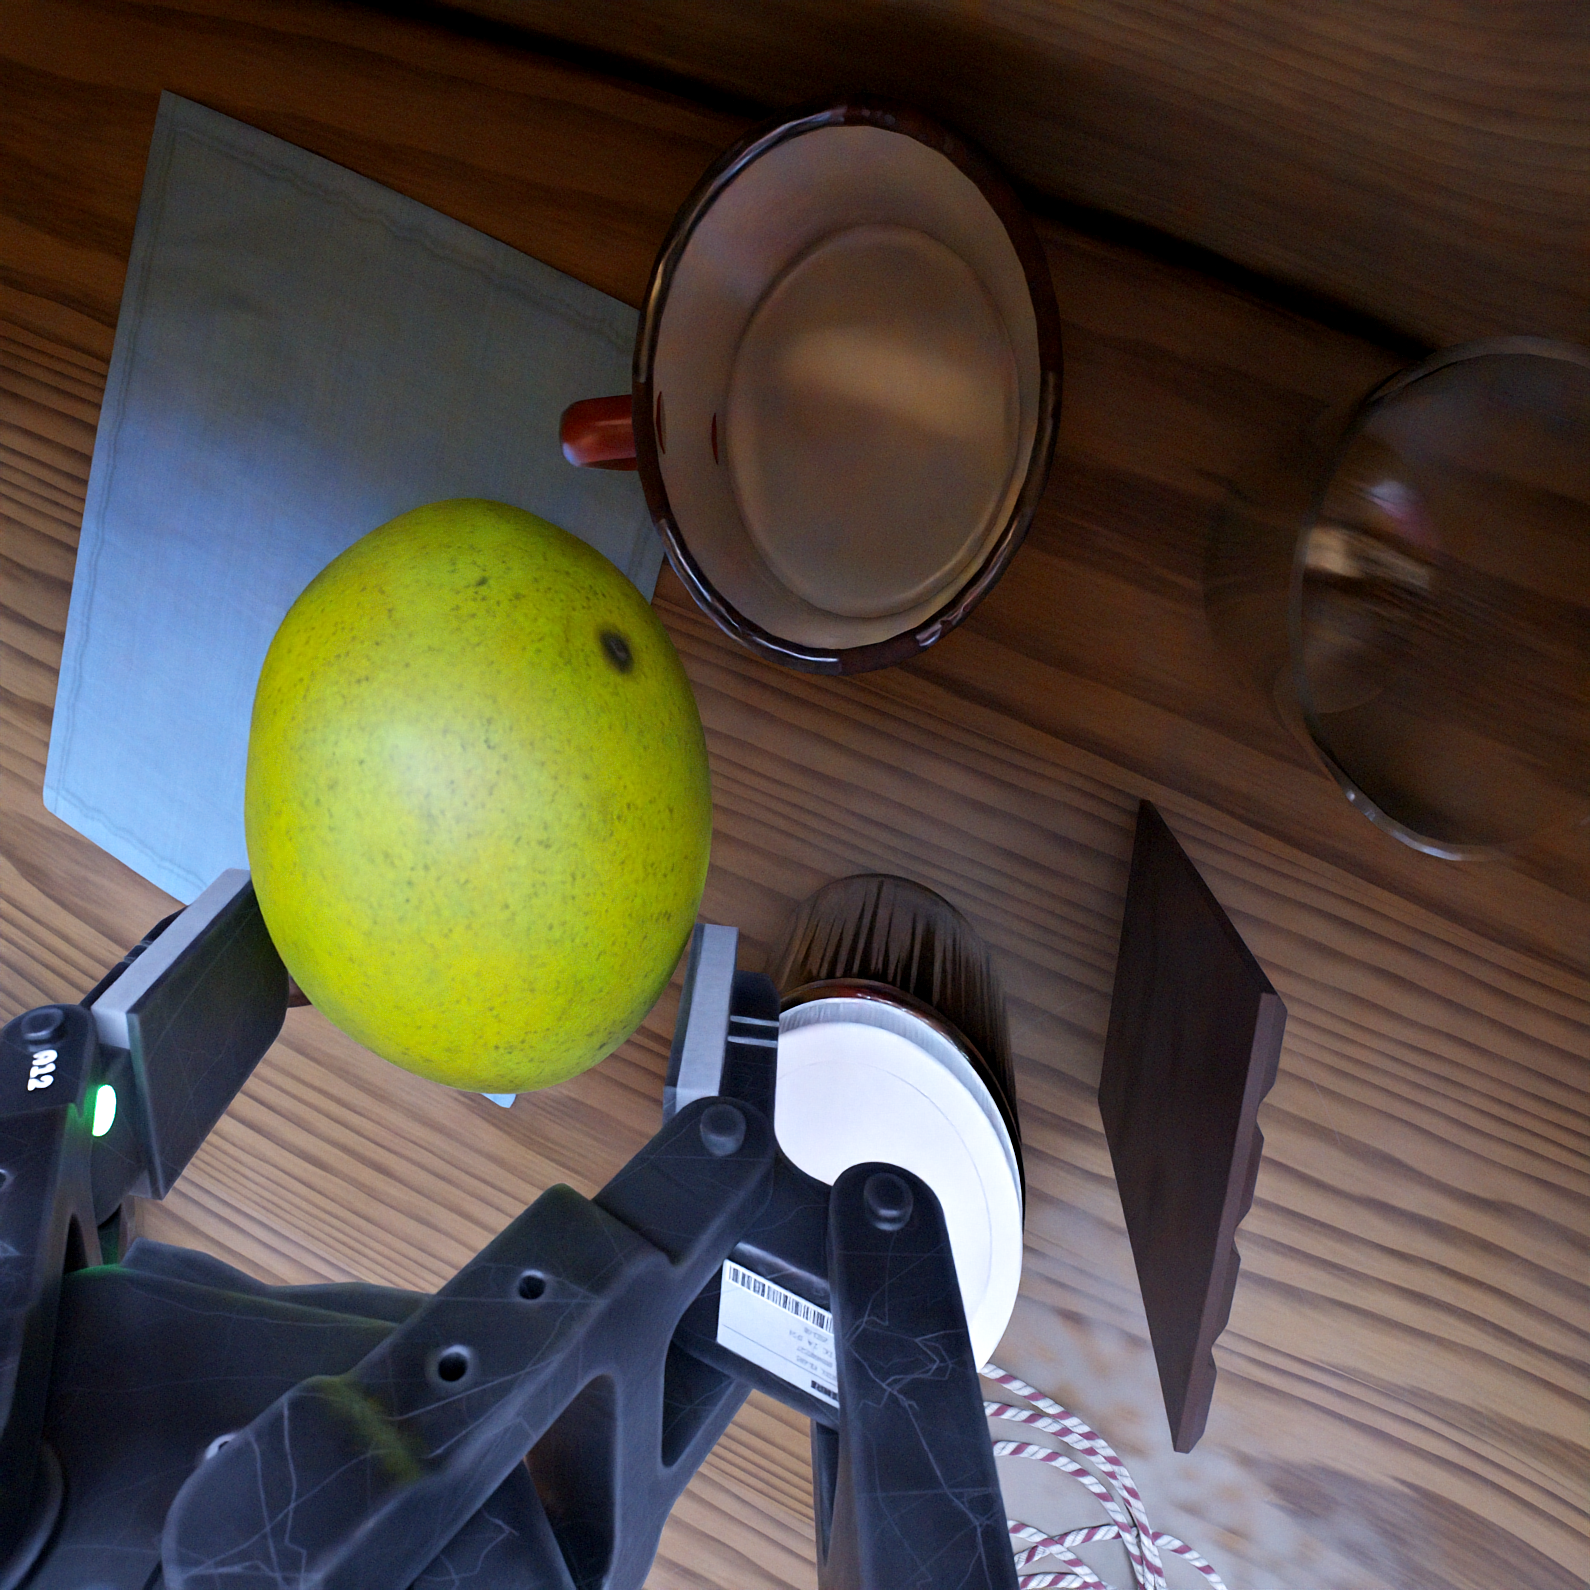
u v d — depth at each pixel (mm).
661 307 215
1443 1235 279
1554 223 174
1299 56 155
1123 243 268
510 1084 139
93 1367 85
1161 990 237
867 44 223
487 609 130
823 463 289
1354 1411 291
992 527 278
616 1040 146
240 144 318
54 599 360
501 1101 343
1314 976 279
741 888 314
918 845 299
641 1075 331
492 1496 80
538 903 126
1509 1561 287
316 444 325
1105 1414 310
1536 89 141
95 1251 108
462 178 304
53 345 346
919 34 208
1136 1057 254
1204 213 241
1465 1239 278
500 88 298
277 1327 91
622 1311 90
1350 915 274
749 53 256
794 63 251
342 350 319
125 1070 127
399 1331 84
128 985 132
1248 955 183
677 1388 112
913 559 287
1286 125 180
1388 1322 286
